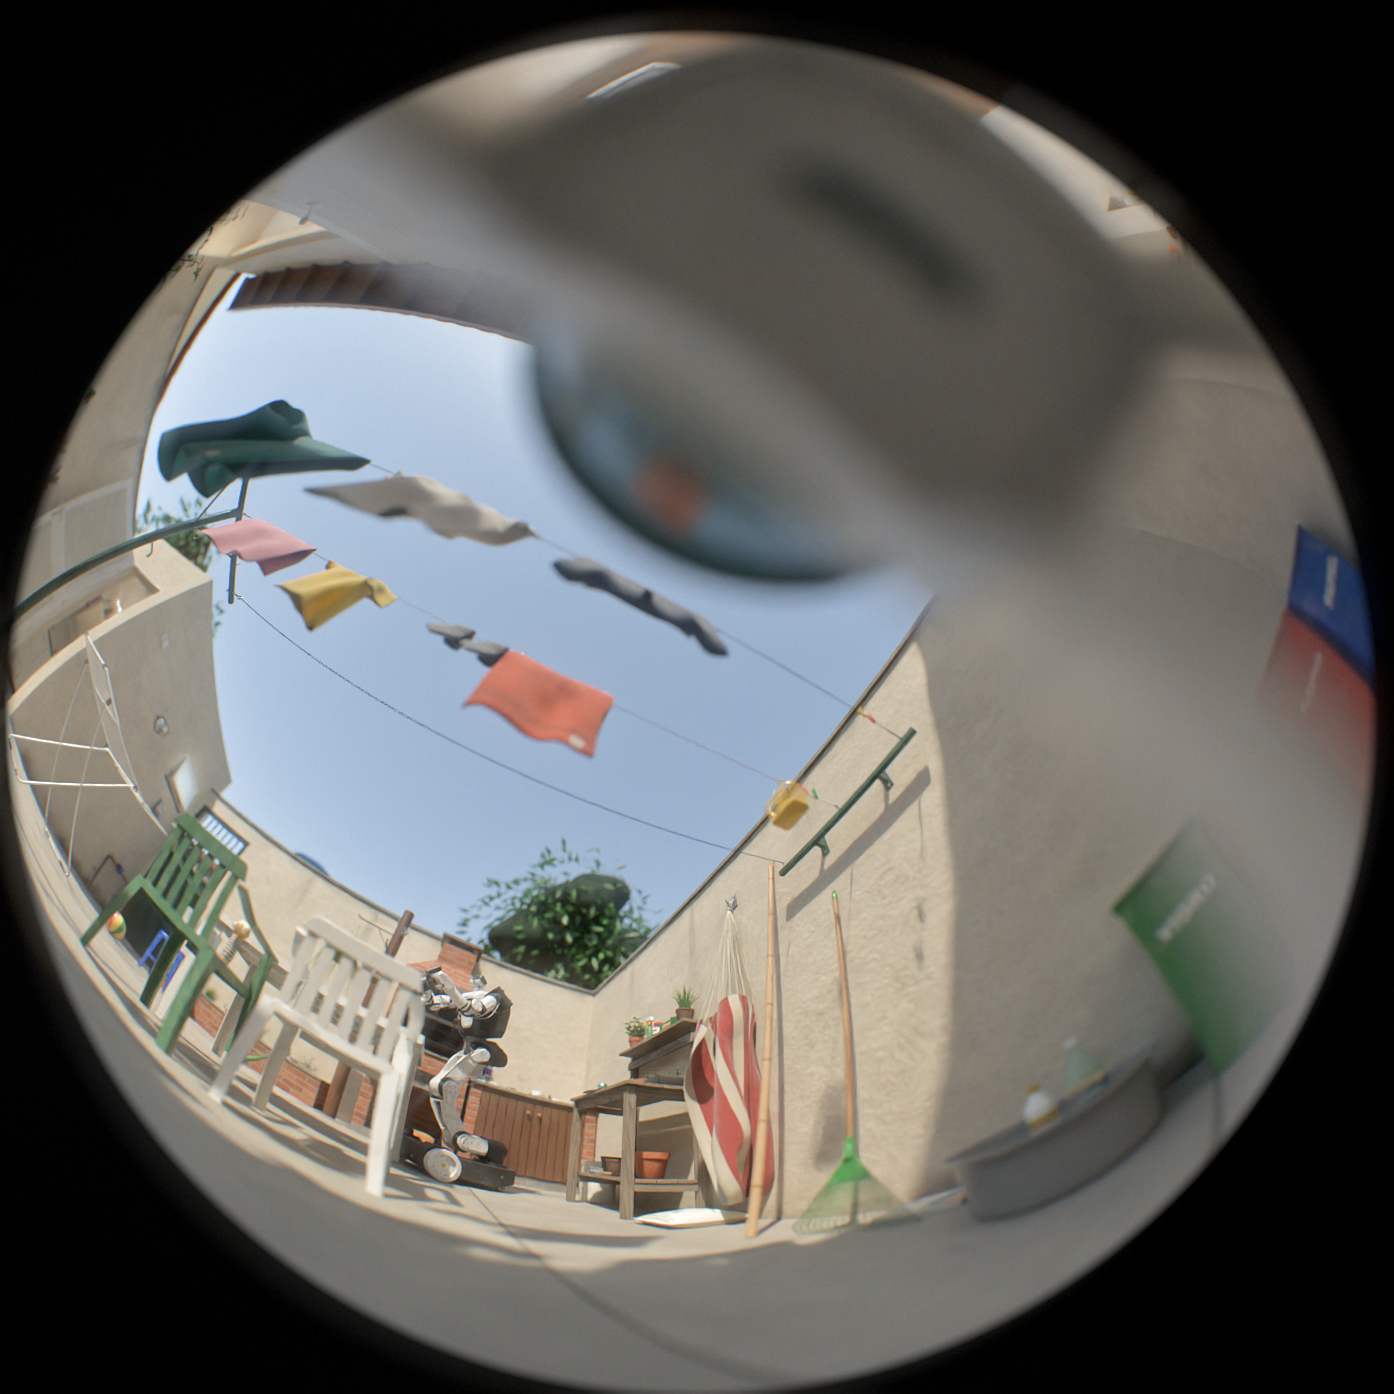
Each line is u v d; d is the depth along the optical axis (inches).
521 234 3.04
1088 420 4.12
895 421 4.82
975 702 59.33
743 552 10.78
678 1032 83.55
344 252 34.90
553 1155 75.57
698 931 107.55
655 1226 30.35
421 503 37.07
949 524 5.56
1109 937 24.76
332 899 118.15
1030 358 3.85
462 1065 63.32
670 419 5.26
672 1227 29.28
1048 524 4.60
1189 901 12.73
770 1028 53.96
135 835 49.29
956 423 4.73
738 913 95.11
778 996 67.81
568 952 275.18
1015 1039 27.98
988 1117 23.53
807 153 2.06
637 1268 11.94
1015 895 39.08
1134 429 3.04
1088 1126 7.92
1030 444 4.71
